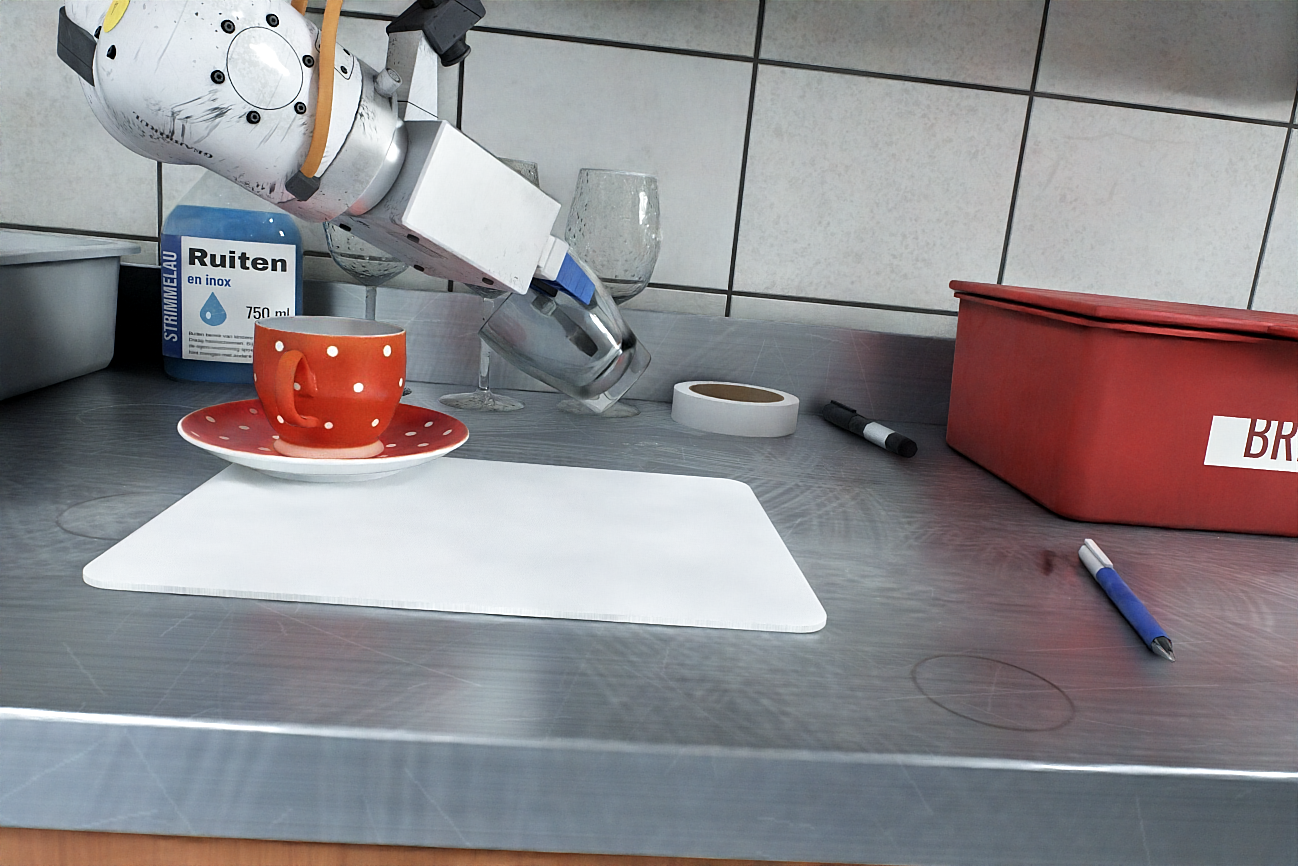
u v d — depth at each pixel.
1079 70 0.832
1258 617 0.447
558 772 0.285
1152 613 0.438
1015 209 0.856
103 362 0.725
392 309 0.806
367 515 0.455
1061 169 0.850
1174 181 0.860
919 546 0.504
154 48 0.350
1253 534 0.595
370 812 0.284
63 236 0.744
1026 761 0.298
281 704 0.287
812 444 0.730
